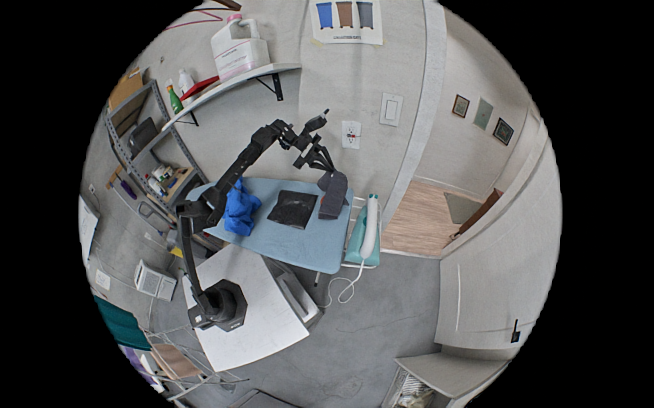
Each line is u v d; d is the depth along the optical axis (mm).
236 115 486
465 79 464
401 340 791
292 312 394
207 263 503
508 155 674
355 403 438
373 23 123
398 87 285
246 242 509
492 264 439
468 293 587
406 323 877
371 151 514
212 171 888
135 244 753
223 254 527
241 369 668
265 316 385
